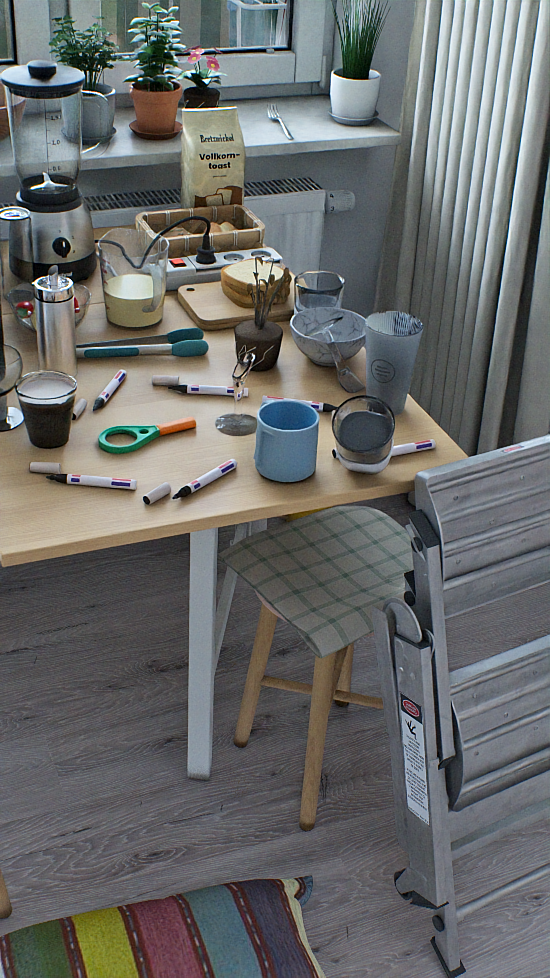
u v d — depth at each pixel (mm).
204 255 2280
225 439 1847
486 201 2455
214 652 2144
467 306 2594
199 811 2212
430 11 2512
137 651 2566
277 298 1969
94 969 1753
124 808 2210
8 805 2203
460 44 2462
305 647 2602
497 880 2114
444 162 2593
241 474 1769
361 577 2060
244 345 2001
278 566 2067
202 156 2409
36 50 2628
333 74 2719
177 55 2778
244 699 2280
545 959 1987
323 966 1957
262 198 2753
